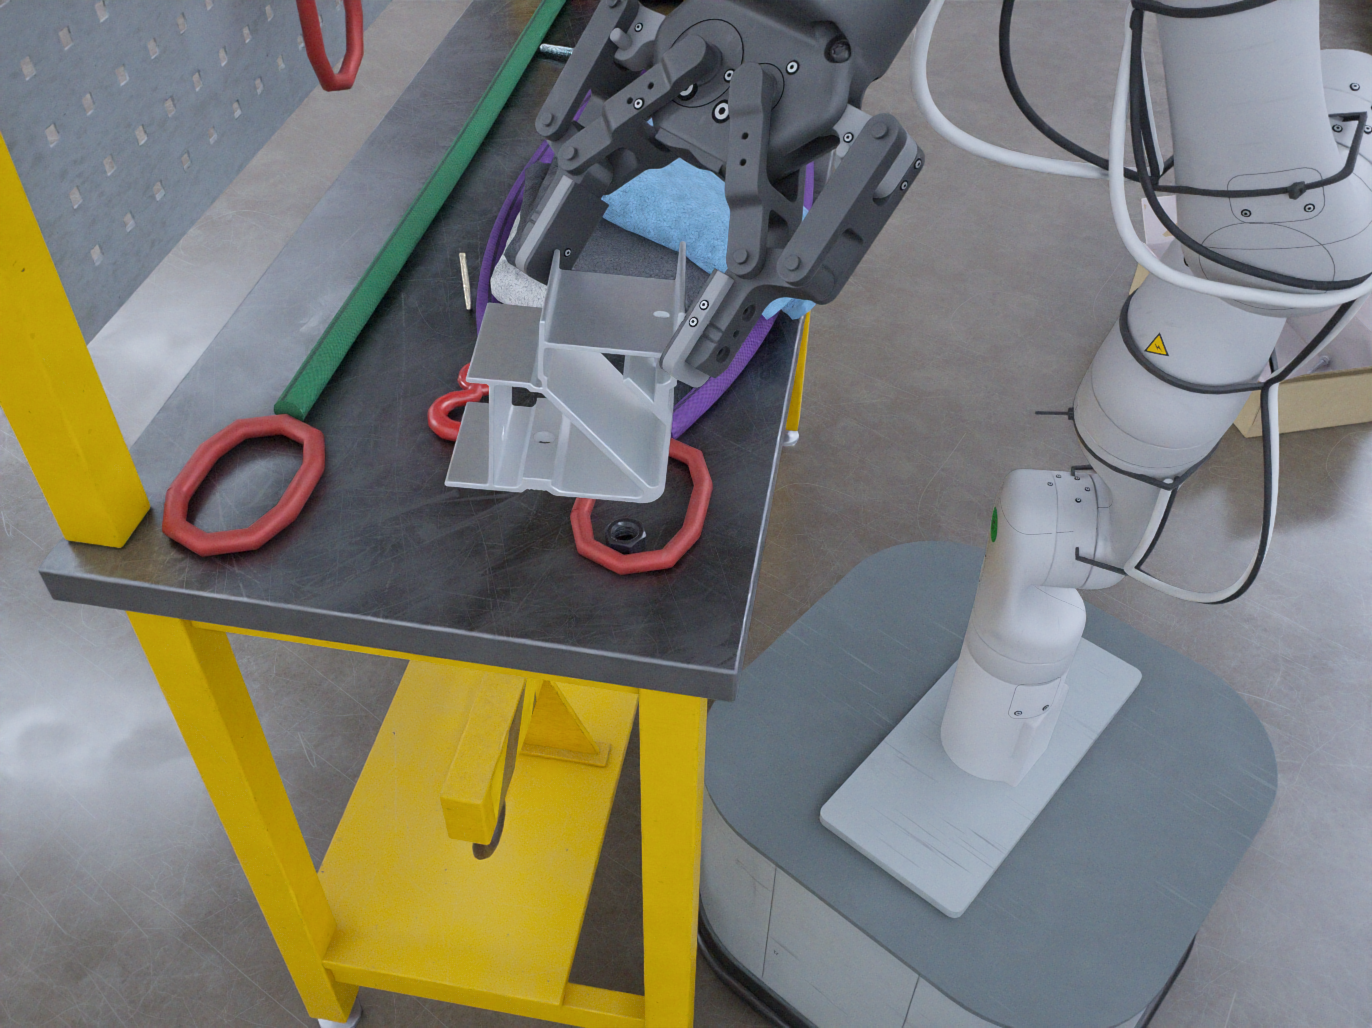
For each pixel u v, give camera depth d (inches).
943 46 119.57
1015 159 21.46
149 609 30.27
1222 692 48.40
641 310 17.12
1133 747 46.48
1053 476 37.61
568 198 17.31
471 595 29.50
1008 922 41.32
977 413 79.17
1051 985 39.76
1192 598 32.93
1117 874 42.65
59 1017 50.46
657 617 29.06
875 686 48.42
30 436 28.14
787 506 72.73
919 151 15.38
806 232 15.17
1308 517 72.54
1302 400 76.25
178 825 56.92
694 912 38.95
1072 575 37.22
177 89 30.97
